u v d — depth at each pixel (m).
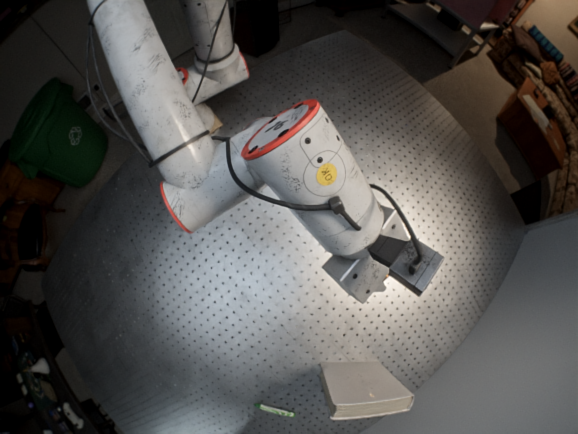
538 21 1.039
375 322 0.572
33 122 0.661
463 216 0.635
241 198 0.286
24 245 0.852
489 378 0.322
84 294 0.561
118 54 0.160
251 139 0.216
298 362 0.549
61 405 0.452
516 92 1.540
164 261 0.598
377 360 0.548
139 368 0.520
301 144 0.168
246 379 0.534
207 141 0.256
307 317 0.576
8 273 1.026
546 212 1.470
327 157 0.181
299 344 0.560
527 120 1.277
